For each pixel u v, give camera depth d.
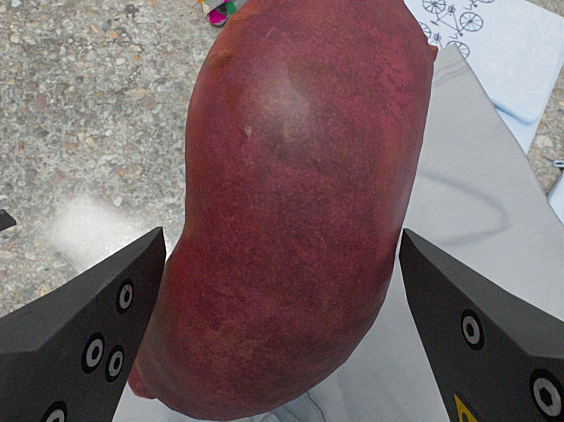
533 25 0.342
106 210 0.287
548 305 0.284
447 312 0.097
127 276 0.101
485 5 0.344
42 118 0.304
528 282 0.286
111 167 0.296
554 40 0.338
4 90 0.308
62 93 0.311
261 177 0.093
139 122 0.308
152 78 0.320
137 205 0.290
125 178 0.295
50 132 0.301
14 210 0.282
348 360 0.237
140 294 0.109
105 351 0.094
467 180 0.297
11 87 0.309
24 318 0.080
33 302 0.086
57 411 0.078
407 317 0.256
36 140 0.298
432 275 0.103
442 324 0.100
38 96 0.308
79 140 0.301
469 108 0.318
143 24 0.334
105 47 0.325
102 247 0.279
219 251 0.101
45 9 0.331
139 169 0.298
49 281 0.270
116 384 0.100
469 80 0.320
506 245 0.289
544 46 0.336
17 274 0.270
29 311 0.083
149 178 0.296
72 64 0.318
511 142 0.311
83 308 0.084
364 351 0.233
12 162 0.292
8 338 0.075
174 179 0.297
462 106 0.319
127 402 0.248
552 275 0.284
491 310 0.084
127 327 0.103
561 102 0.342
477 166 0.302
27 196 0.286
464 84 0.320
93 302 0.088
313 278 0.098
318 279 0.098
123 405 0.247
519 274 0.287
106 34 0.329
